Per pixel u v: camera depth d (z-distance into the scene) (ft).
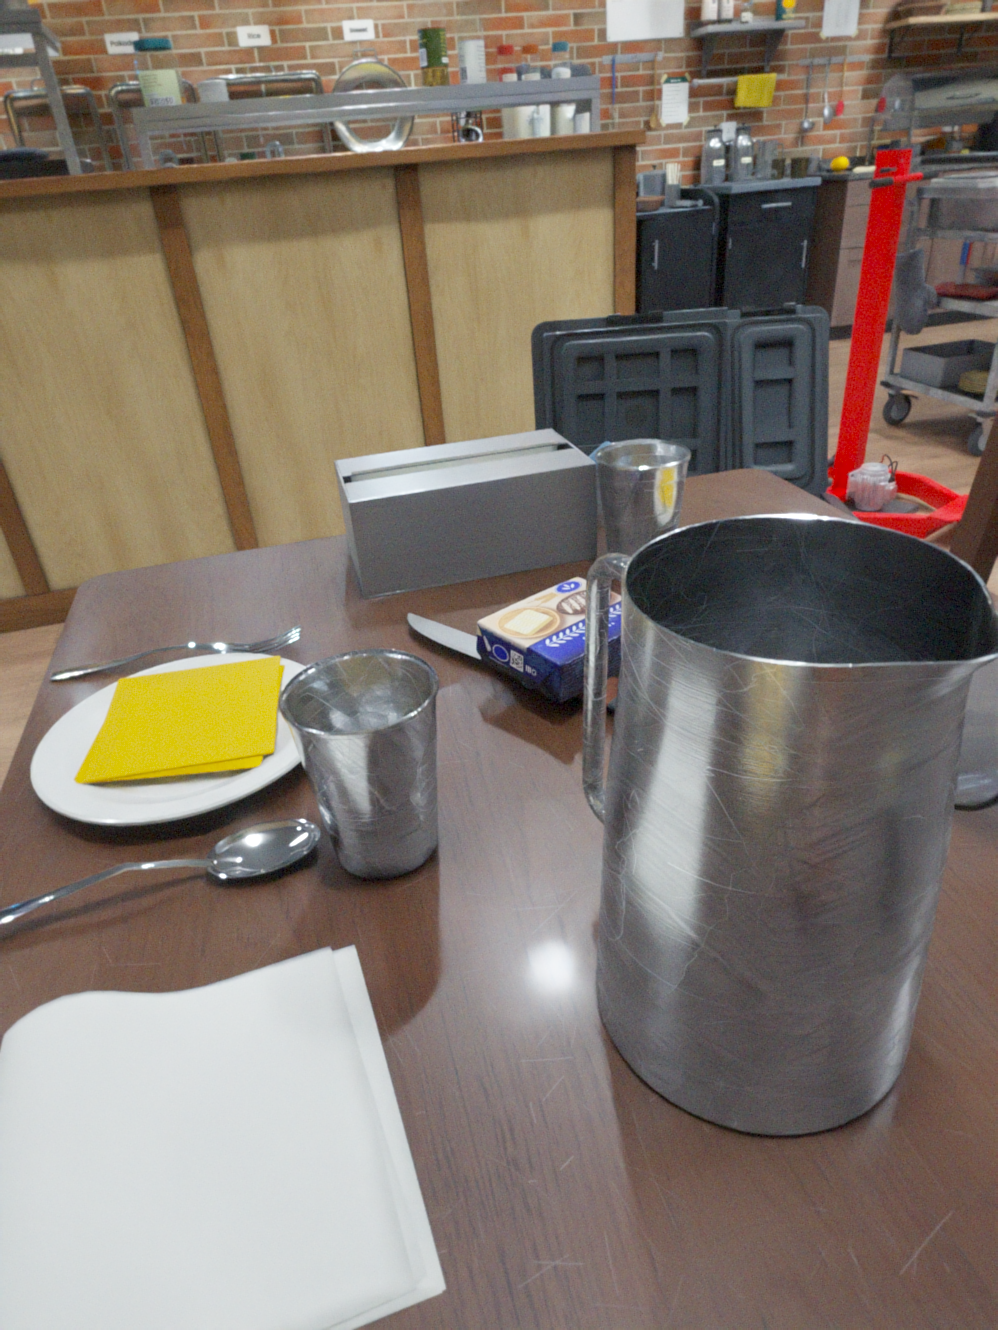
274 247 7.030
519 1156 0.991
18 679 7.161
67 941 1.330
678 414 5.319
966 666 0.689
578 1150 0.992
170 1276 0.892
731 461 5.433
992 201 9.379
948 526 8.438
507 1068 1.088
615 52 14.707
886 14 15.509
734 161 15.597
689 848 0.842
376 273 7.320
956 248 15.875
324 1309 0.867
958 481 9.470
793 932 0.831
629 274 7.829
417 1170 0.986
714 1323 0.837
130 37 12.957
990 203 9.409
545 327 5.225
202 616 2.299
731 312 5.305
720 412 5.271
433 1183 0.972
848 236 15.212
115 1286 0.867
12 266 6.637
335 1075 1.091
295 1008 1.185
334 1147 1.011
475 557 2.337
